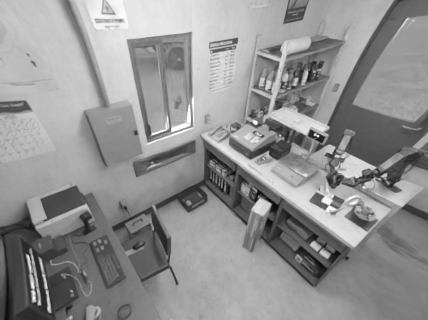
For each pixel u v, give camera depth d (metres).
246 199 2.682
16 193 1.869
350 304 2.299
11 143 1.662
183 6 1.851
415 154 1.823
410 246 2.815
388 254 2.715
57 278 1.637
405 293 2.434
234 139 2.504
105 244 1.838
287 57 2.395
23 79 1.519
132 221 2.479
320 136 2.054
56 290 1.583
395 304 2.351
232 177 2.921
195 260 2.550
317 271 2.291
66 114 1.752
